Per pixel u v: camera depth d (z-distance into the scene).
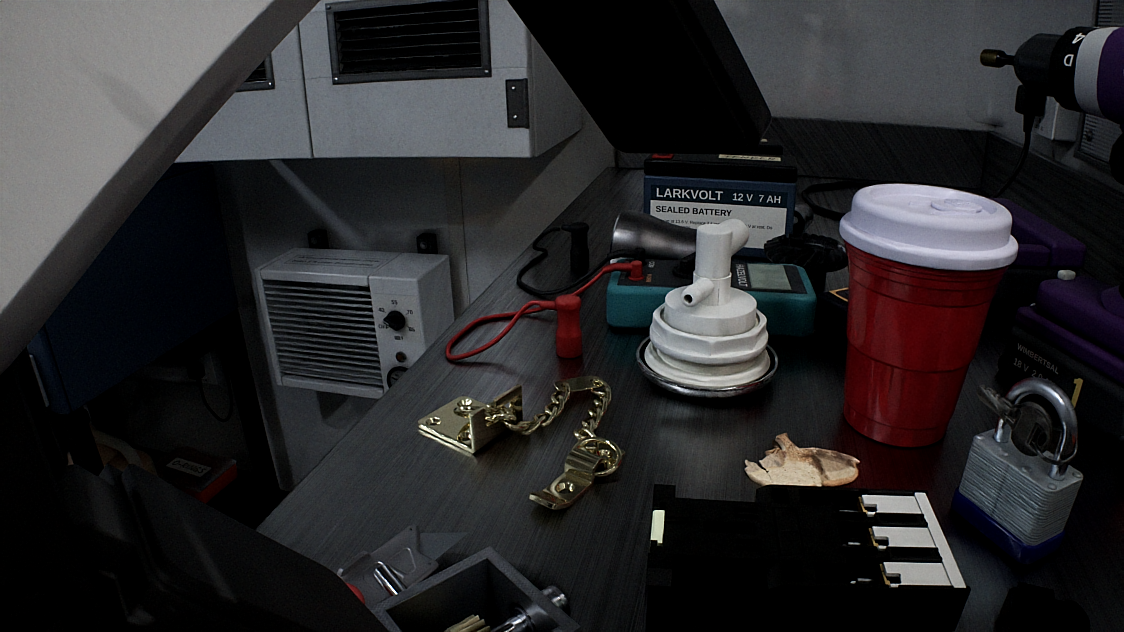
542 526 0.326
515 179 1.196
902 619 0.169
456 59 0.862
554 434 0.400
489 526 0.327
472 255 1.276
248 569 0.074
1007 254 0.310
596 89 0.113
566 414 0.421
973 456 0.298
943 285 0.318
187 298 1.229
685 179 0.672
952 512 0.314
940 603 0.165
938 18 0.911
